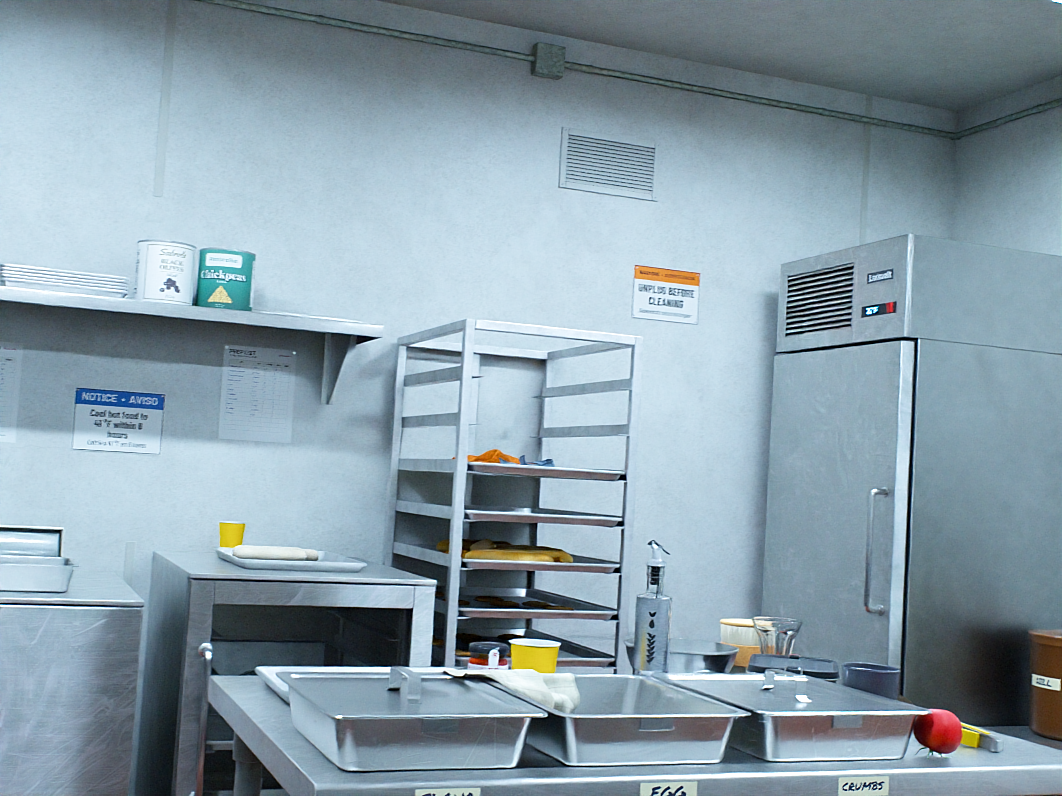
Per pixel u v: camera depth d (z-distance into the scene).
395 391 4.127
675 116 4.567
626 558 3.693
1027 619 4.012
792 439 4.375
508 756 1.573
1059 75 4.519
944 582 3.906
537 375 4.349
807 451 4.289
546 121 4.391
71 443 3.817
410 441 4.185
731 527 4.592
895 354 3.906
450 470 3.654
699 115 4.601
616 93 4.488
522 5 4.161
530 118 4.371
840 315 4.314
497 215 4.317
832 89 4.803
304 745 1.643
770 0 3.995
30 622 2.981
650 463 4.487
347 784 1.457
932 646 3.883
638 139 4.503
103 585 3.385
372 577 3.322
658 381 4.509
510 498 4.300
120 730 3.043
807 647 4.204
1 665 2.956
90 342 3.847
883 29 4.182
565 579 4.360
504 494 4.293
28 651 2.978
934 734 1.778
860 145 4.839
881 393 3.953
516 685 1.840
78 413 3.826
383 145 4.186
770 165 4.698
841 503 4.096
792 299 4.457
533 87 4.379
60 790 2.992
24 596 3.014
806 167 4.752
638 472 4.470
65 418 3.815
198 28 3.989
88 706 3.020
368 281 4.153
